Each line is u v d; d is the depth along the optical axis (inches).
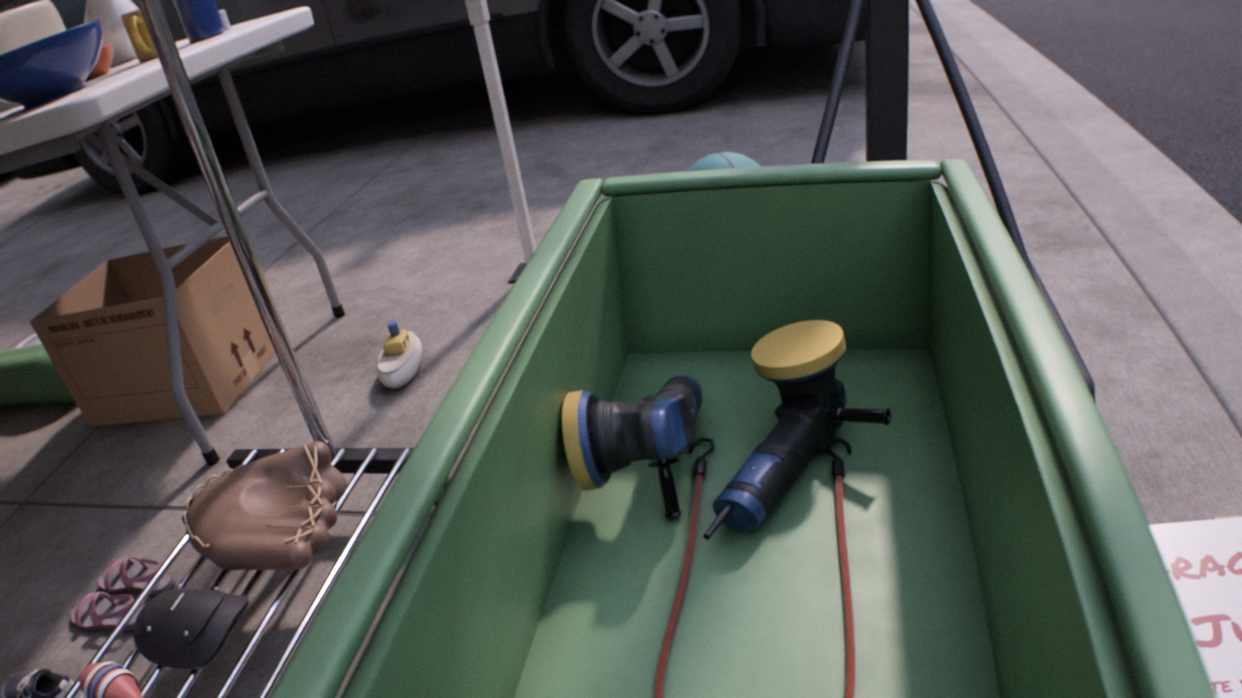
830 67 131.49
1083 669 15.22
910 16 164.05
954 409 32.72
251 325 72.37
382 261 89.92
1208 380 49.53
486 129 131.23
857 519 31.55
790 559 30.54
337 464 50.44
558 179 102.21
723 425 37.91
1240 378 48.74
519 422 26.40
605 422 31.18
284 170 136.76
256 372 73.14
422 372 67.44
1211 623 32.65
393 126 147.51
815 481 33.74
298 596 48.28
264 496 44.84
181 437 66.60
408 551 20.15
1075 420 18.94
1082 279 62.18
